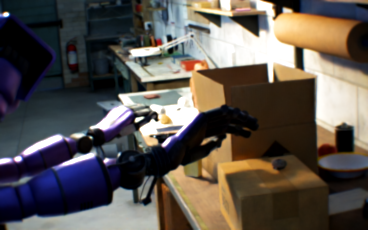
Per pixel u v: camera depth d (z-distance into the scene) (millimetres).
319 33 2337
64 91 9935
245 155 2023
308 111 2042
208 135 1861
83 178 1591
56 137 2580
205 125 1793
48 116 8083
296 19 2611
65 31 10106
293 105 2023
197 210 1963
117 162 1664
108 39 9605
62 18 10060
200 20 5039
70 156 2567
